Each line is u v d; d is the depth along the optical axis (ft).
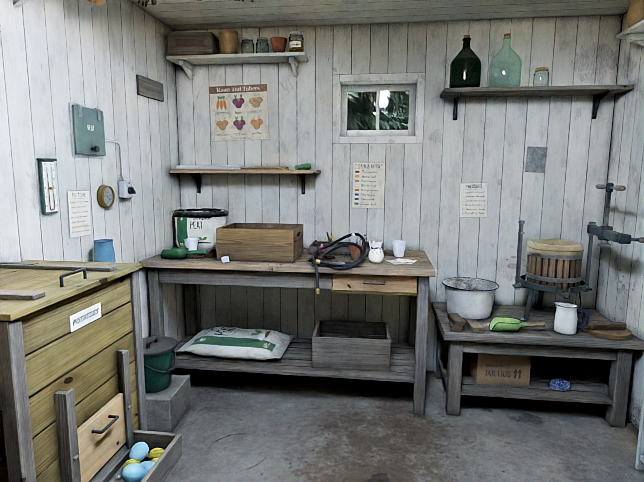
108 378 5.093
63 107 6.494
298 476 6.684
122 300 5.341
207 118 10.076
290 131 9.878
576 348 7.958
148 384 7.837
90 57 7.074
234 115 9.982
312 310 10.388
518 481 6.595
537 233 9.515
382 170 9.734
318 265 8.235
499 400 8.941
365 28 9.383
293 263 8.406
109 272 5.108
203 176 10.275
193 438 7.625
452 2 8.168
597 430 7.912
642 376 7.846
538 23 8.955
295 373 8.595
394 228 9.885
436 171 9.603
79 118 6.735
